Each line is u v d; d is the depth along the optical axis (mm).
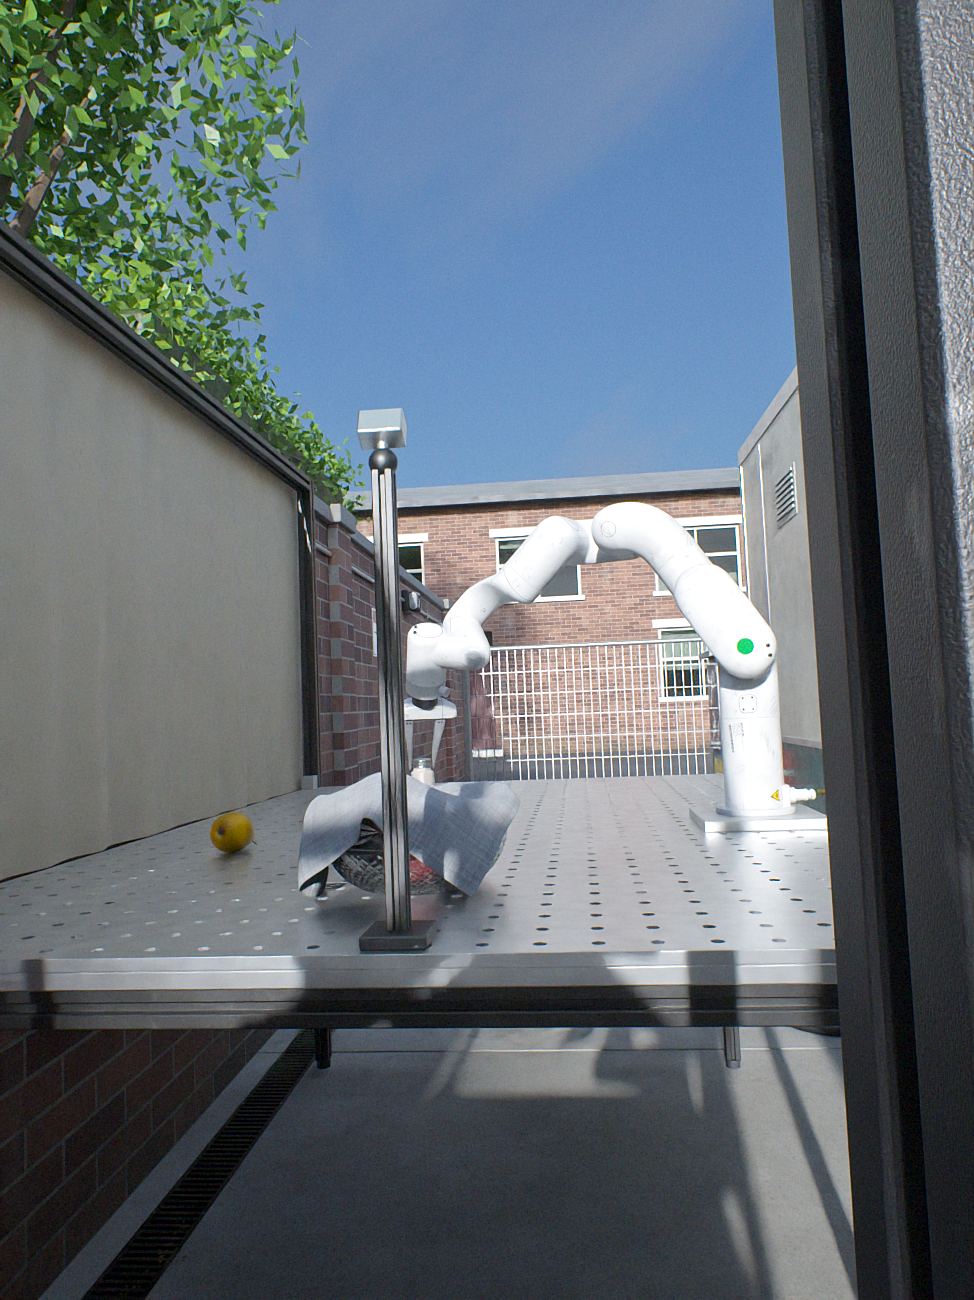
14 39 4563
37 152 5382
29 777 1274
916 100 73
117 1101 1793
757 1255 1546
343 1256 1592
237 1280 1537
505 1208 1723
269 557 2330
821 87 99
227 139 6036
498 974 751
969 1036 70
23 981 794
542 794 2058
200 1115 2175
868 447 96
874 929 93
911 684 78
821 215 99
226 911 955
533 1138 1996
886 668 94
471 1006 770
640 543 1485
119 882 1154
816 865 1074
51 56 5690
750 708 1421
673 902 910
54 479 1375
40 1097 1540
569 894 969
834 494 98
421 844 939
